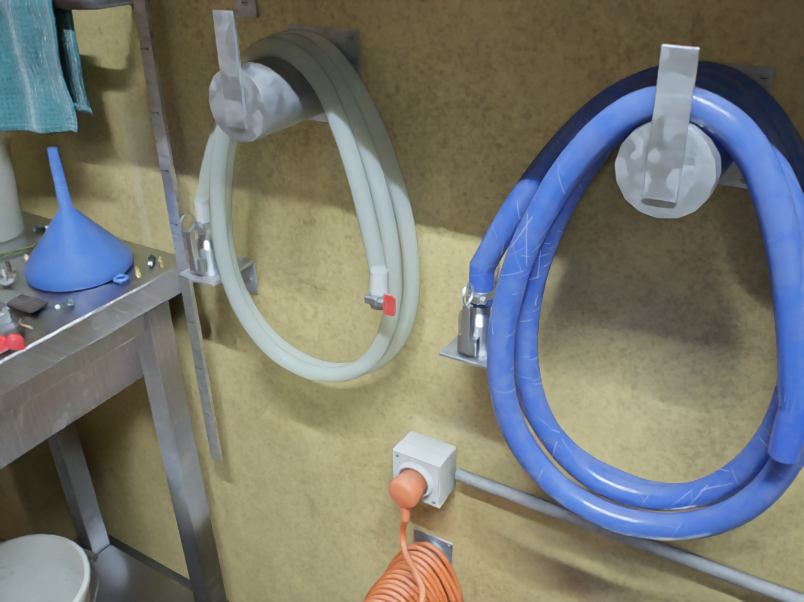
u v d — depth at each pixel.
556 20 0.660
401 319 0.902
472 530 0.994
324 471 1.104
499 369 0.685
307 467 1.121
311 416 1.066
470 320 0.742
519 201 0.686
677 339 0.729
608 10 0.634
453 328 0.866
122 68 0.967
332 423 1.048
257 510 1.242
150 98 0.907
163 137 0.923
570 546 0.916
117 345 1.017
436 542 1.037
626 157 0.536
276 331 1.027
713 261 0.678
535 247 0.616
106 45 0.965
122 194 1.076
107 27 0.950
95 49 0.979
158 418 1.142
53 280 0.962
